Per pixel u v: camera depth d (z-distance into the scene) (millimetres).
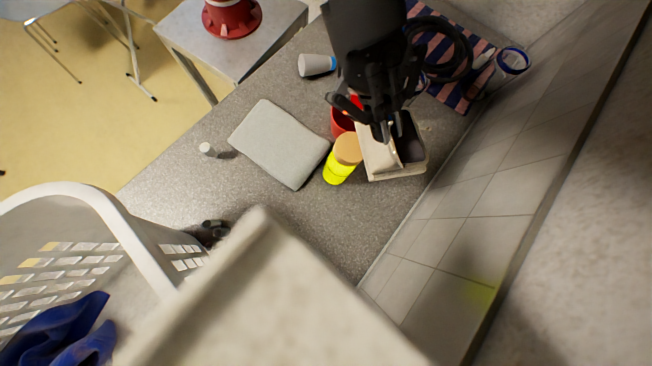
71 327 432
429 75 633
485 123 520
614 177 197
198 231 501
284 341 65
